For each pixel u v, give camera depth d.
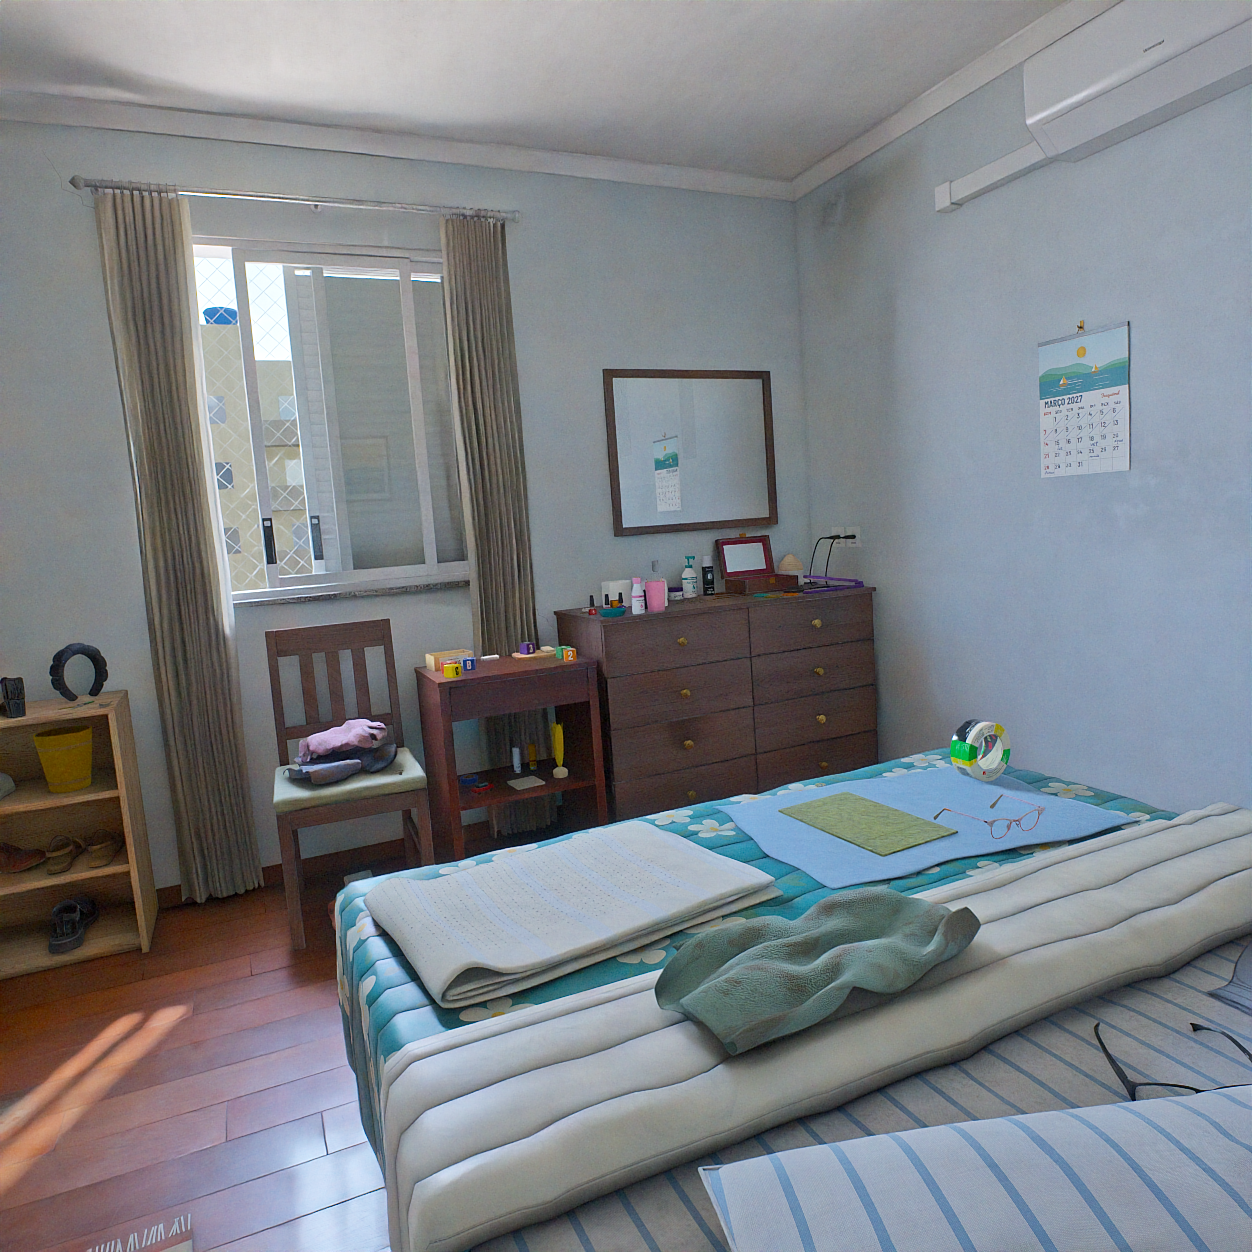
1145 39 2.067
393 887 1.328
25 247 2.553
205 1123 1.747
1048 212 2.588
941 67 2.728
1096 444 2.525
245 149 2.786
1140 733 2.503
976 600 3.017
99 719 2.718
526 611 3.240
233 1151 1.659
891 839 1.490
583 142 3.110
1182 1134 0.662
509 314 3.142
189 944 2.562
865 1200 0.632
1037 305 2.661
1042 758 2.832
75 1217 1.508
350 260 2.969
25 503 2.601
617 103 2.834
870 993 0.974
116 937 2.530
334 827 3.059
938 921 1.045
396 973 1.171
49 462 2.620
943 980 0.991
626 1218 0.758
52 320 2.596
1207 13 1.931
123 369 2.625
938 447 3.101
